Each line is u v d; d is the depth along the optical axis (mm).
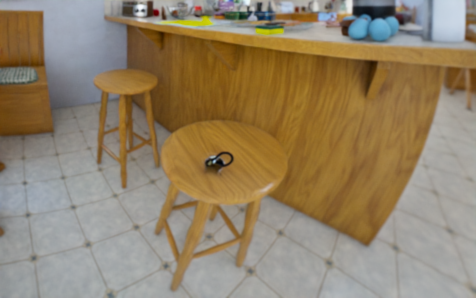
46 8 1613
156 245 407
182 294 195
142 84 889
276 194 555
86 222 503
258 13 1151
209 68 1066
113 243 408
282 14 2752
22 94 1097
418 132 186
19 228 374
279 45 517
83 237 417
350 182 312
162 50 1472
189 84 1198
